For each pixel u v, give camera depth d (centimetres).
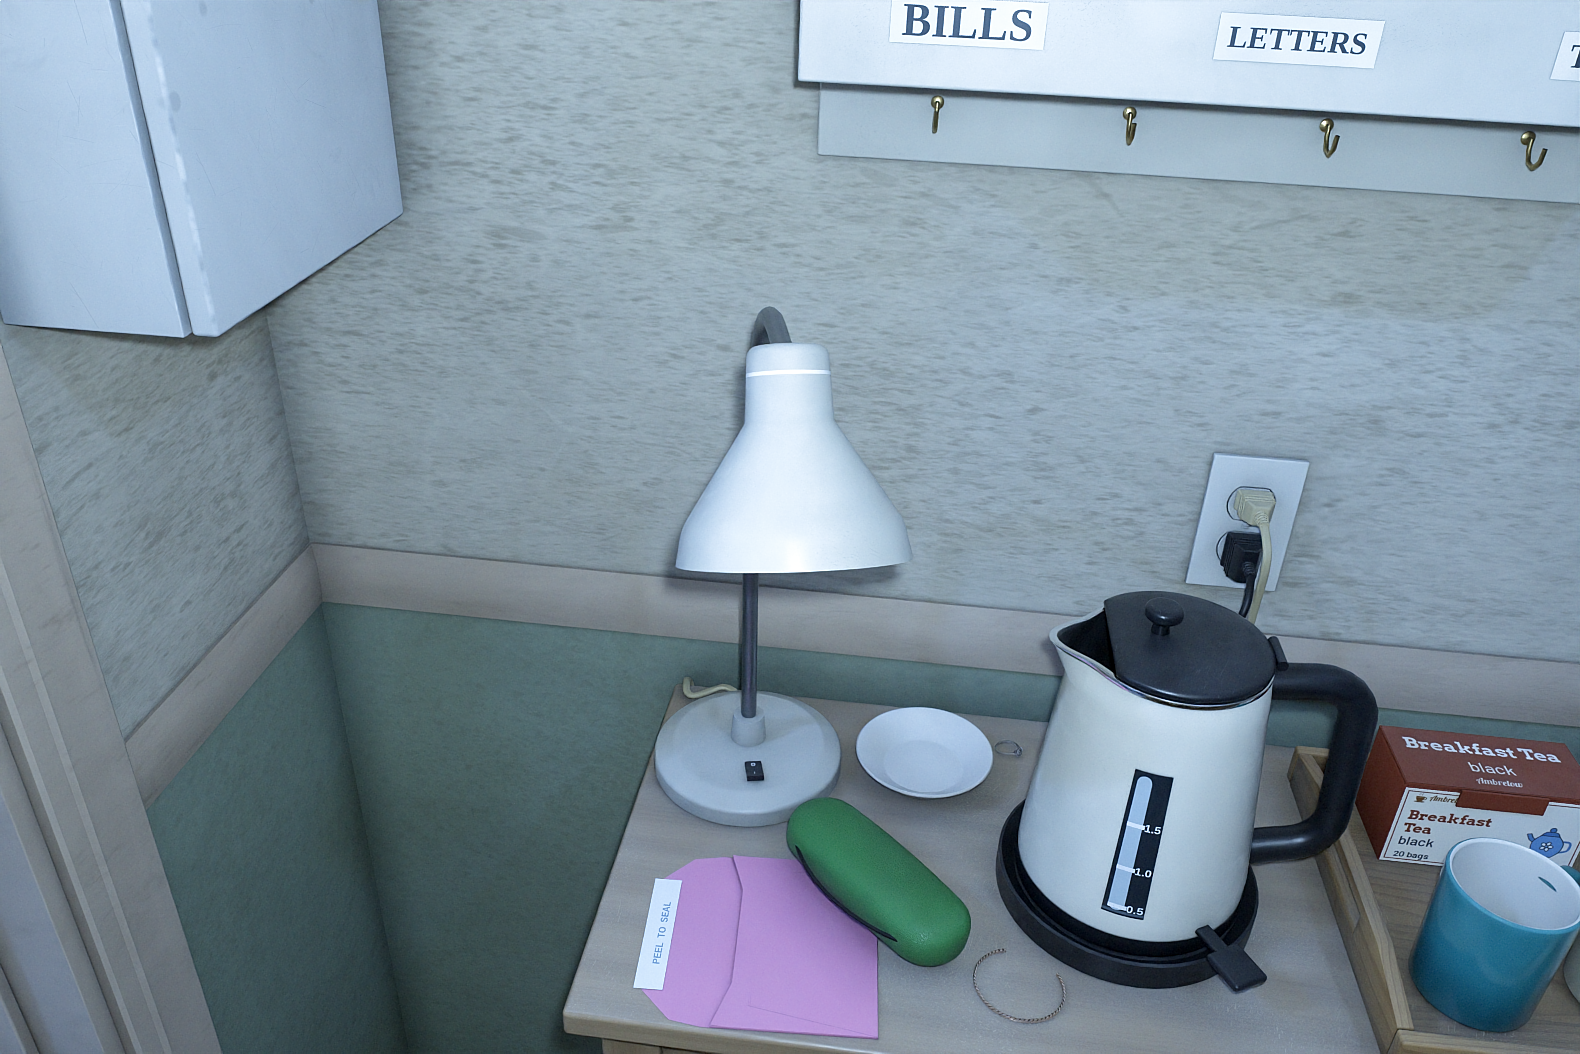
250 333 93.6
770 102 82.7
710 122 83.9
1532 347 84.0
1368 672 97.7
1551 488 88.9
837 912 83.7
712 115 83.6
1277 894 86.7
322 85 75.3
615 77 83.2
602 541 102.0
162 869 85.1
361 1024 126.1
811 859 84.3
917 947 77.8
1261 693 72.5
